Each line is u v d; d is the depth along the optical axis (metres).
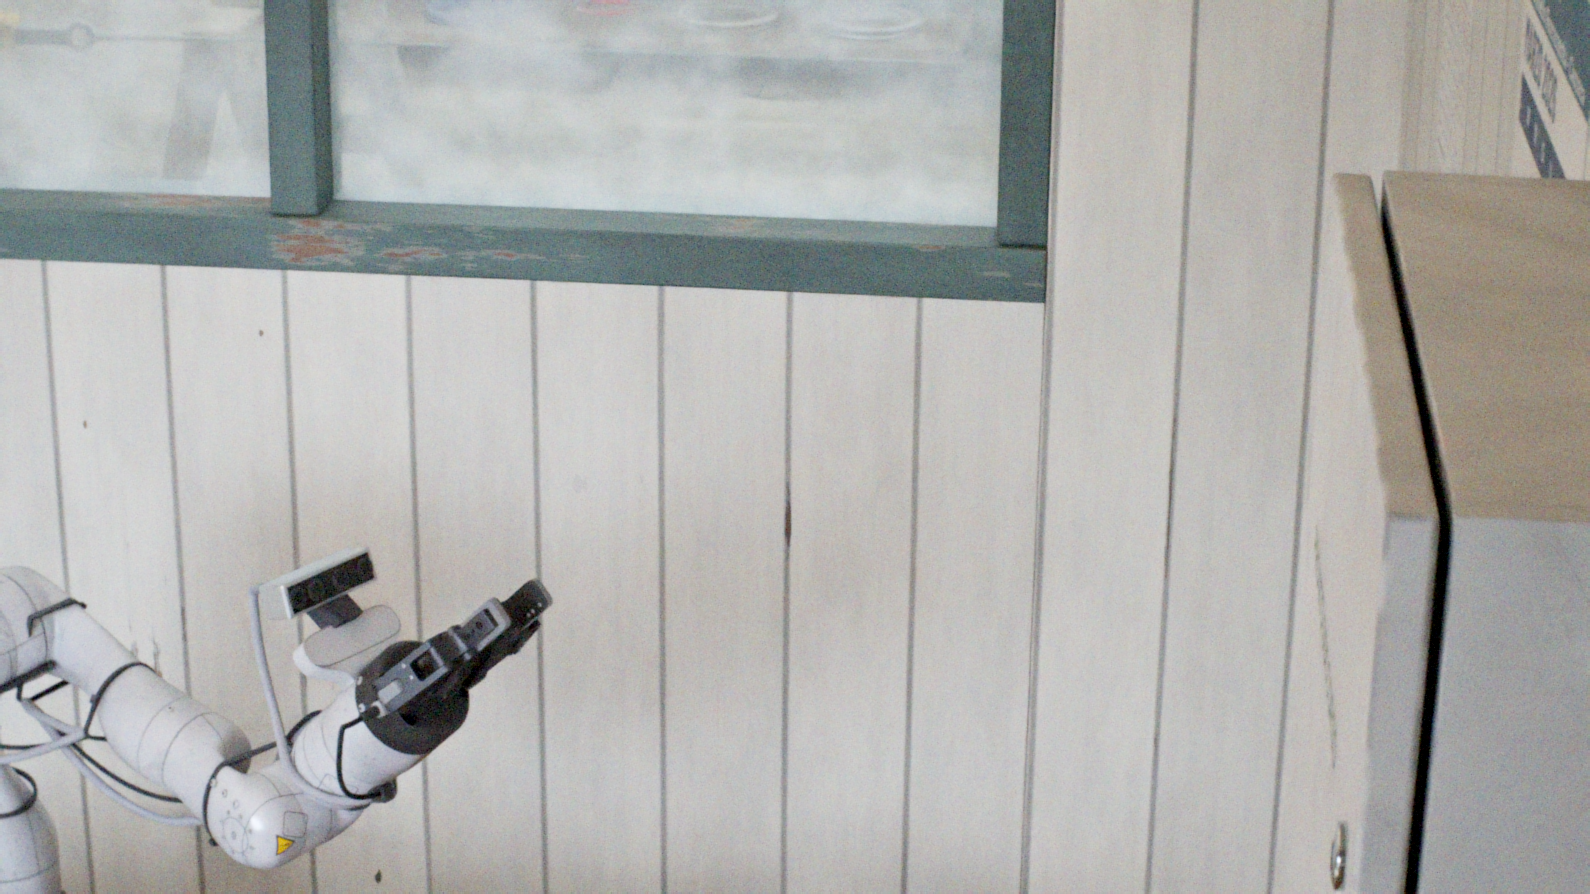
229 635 3.081
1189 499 2.925
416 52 8.452
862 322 2.901
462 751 3.096
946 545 2.966
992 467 2.935
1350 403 1.081
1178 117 2.804
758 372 2.928
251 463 3.016
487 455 2.986
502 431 2.976
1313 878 1.135
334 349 2.967
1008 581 2.972
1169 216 2.835
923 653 3.006
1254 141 2.803
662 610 3.021
